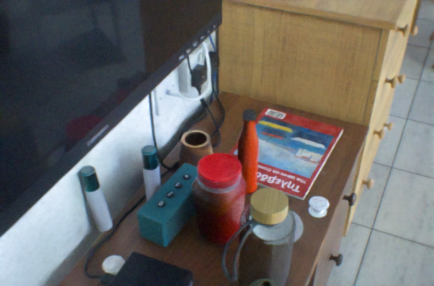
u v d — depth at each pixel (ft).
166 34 3.083
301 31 4.240
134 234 3.458
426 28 9.561
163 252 3.339
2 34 1.936
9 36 1.969
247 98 4.709
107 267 3.146
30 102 2.170
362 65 4.185
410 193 6.207
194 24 3.390
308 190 3.768
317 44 4.246
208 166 3.102
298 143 4.173
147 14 2.829
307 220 3.548
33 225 2.975
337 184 3.823
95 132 2.673
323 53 4.270
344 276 5.280
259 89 4.748
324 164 3.998
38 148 2.294
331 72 4.339
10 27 1.962
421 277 5.265
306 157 4.038
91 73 2.505
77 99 2.458
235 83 4.823
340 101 4.462
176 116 4.340
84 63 2.435
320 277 4.208
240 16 4.397
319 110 4.605
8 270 2.877
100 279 3.179
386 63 4.388
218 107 4.600
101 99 2.641
